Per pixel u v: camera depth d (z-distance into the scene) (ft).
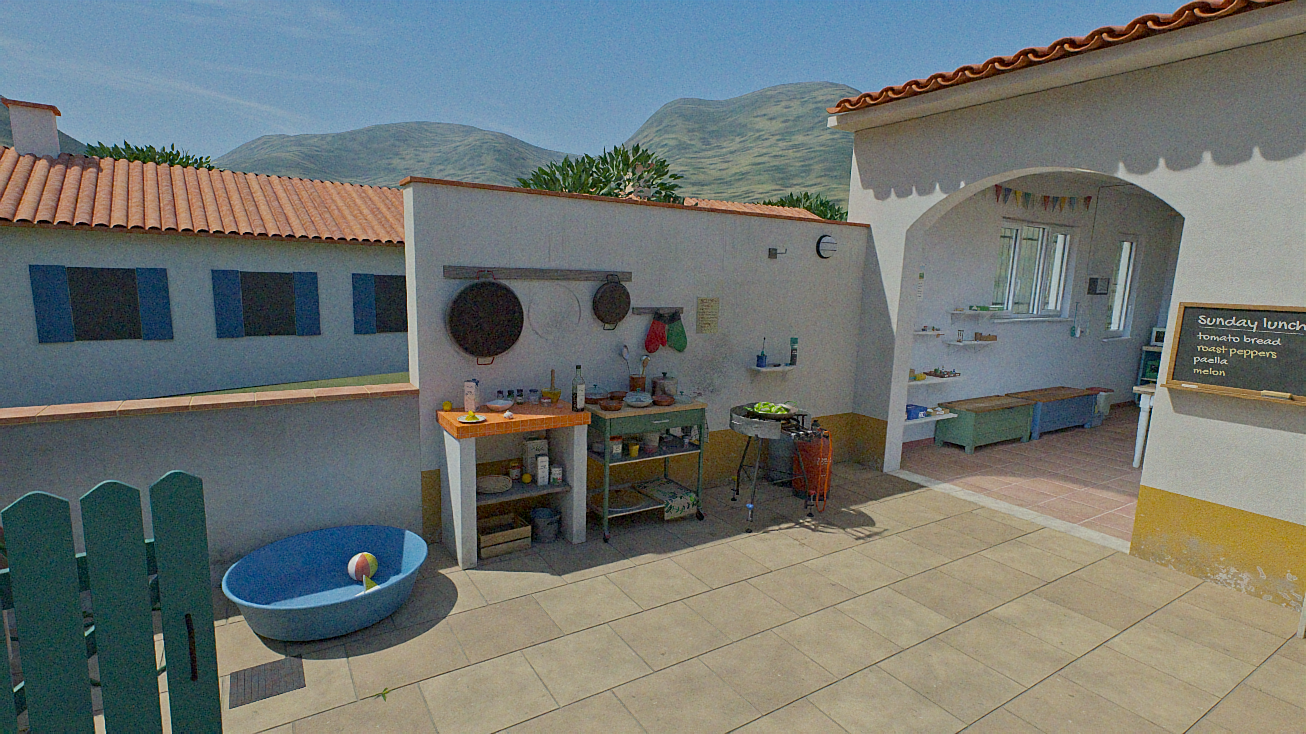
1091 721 8.374
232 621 10.028
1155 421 13.076
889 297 18.231
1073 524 15.210
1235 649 10.191
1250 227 11.700
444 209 12.140
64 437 9.695
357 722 7.902
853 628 10.352
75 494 9.869
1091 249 26.234
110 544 5.044
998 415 21.644
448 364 12.637
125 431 10.071
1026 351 24.722
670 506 14.141
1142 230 28.465
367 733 7.723
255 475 11.125
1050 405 23.511
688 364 15.893
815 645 9.837
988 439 21.536
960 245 21.321
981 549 13.598
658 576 11.890
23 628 4.778
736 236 16.091
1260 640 10.484
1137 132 13.042
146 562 5.218
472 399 12.450
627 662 9.256
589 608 10.689
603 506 13.246
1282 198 11.333
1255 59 11.528
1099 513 16.010
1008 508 16.132
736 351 16.688
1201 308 12.321
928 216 17.377
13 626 9.732
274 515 11.383
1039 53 13.292
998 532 14.554
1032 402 22.579
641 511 15.097
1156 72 12.729
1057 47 13.003
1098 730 8.212
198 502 5.397
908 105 16.269
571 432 12.874
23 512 4.684
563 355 13.976
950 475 18.711
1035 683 9.113
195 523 5.404
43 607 4.835
